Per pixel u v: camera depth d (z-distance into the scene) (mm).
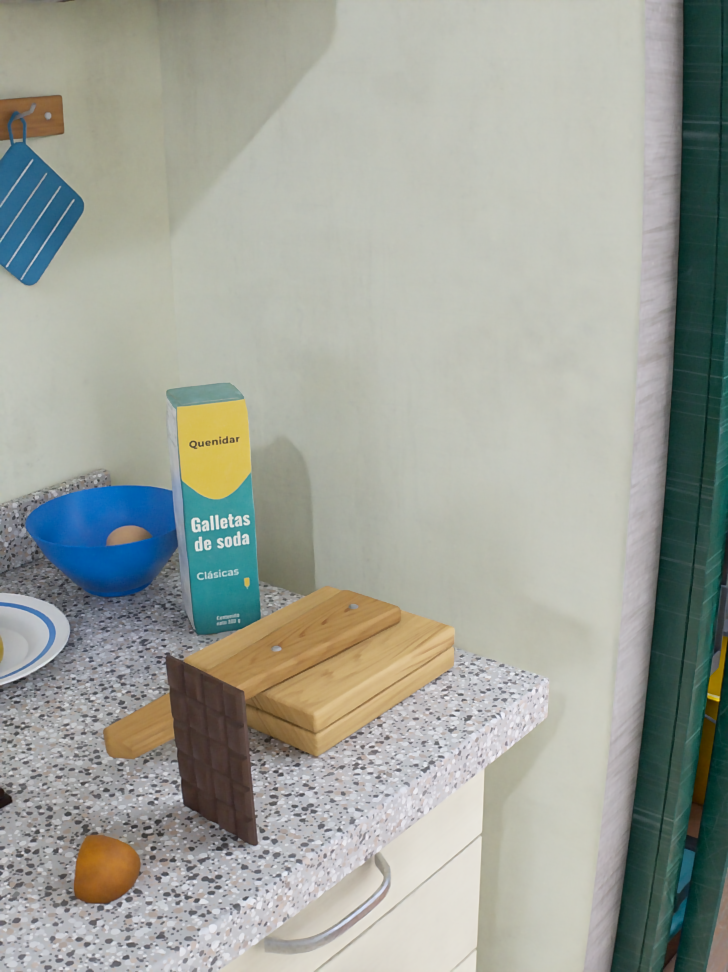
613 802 1077
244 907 651
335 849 712
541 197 917
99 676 918
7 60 1010
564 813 1099
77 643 973
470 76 923
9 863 685
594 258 903
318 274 1099
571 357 945
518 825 1143
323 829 721
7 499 1127
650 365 923
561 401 965
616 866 1131
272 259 1133
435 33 931
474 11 900
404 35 952
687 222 909
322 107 1035
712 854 1183
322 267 1093
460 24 913
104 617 1021
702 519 982
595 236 896
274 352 1168
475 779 963
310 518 1206
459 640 1121
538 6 862
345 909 848
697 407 954
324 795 757
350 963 872
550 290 938
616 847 1116
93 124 1106
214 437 927
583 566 1001
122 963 600
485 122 929
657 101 844
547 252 929
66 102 1074
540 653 1060
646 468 958
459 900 995
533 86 889
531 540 1029
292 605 952
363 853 739
